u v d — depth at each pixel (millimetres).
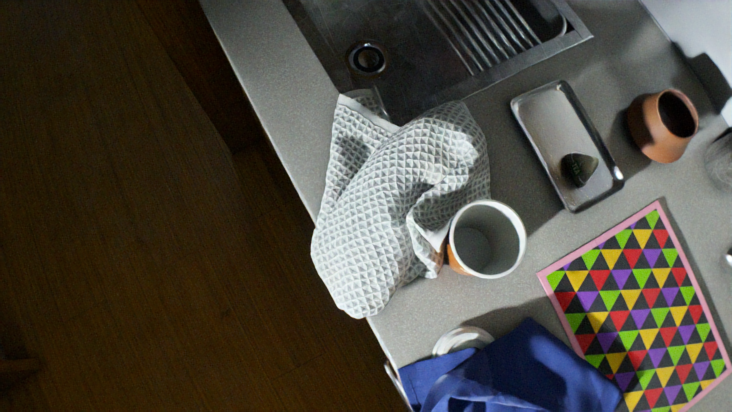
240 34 608
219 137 1553
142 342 1388
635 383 501
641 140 548
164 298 1423
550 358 498
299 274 1448
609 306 524
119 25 1665
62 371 1355
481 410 488
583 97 593
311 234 1478
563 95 589
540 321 523
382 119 566
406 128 518
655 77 605
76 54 1636
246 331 1404
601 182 560
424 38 801
